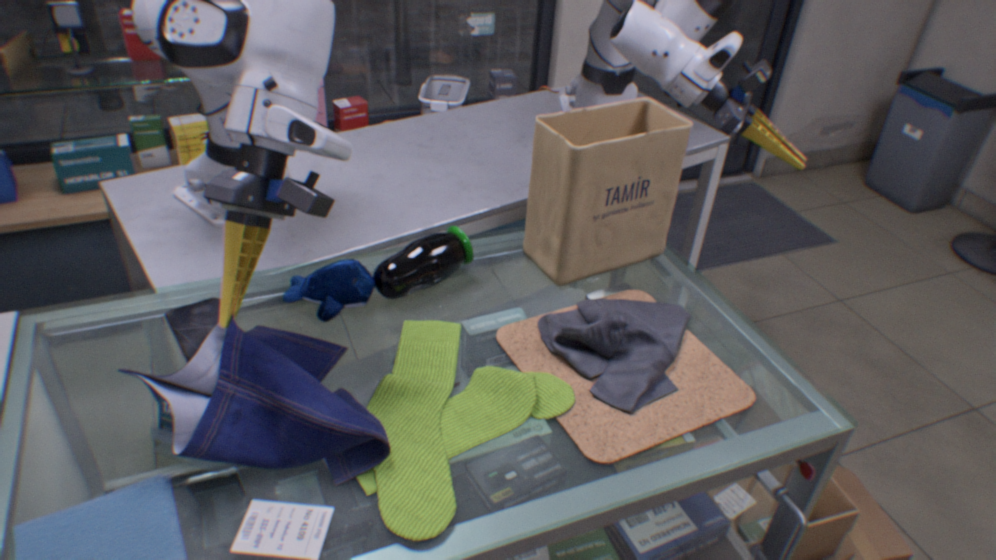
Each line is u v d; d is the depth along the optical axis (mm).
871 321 2663
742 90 1135
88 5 3403
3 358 892
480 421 854
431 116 1670
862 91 3507
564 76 2802
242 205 731
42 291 2135
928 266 2999
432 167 1465
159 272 1121
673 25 1135
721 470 836
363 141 1540
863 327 2630
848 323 2643
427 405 861
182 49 737
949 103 3084
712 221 3178
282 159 769
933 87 3181
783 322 2622
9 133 3415
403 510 747
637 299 1071
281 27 729
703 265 2888
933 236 3204
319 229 1250
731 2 1141
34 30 4569
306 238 1225
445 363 931
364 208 1317
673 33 1125
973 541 1906
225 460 739
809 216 3277
